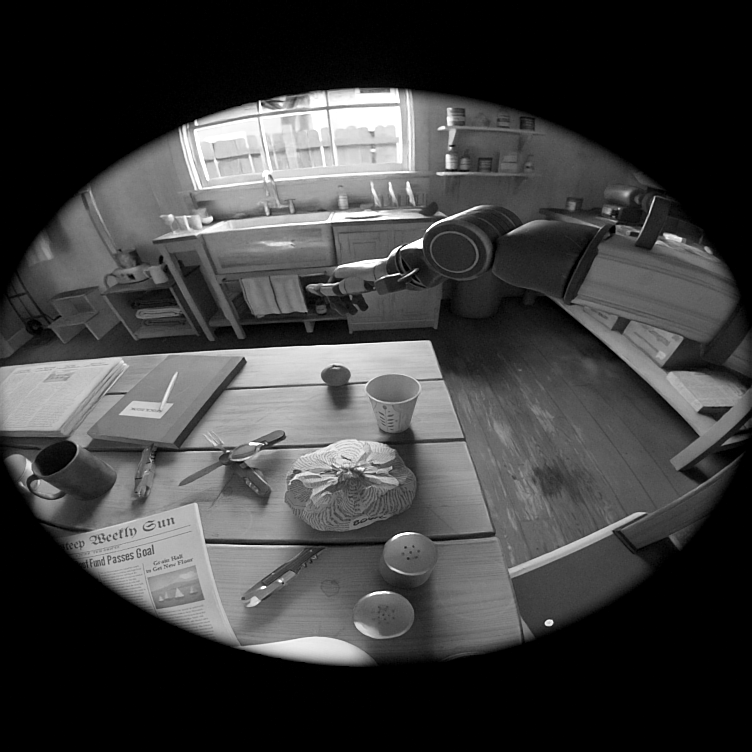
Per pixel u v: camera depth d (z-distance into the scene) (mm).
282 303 1984
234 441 525
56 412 557
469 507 409
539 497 1153
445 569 343
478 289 2158
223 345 2216
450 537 379
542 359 1892
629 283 202
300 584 335
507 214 261
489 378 1766
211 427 555
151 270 1985
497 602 306
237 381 664
